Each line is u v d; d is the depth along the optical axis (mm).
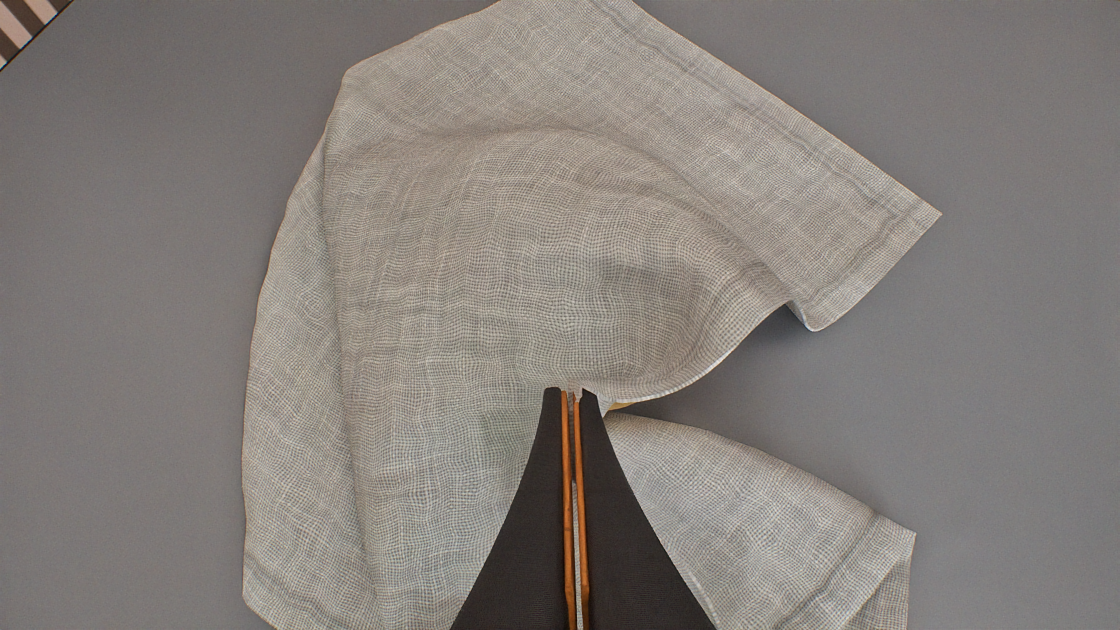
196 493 276
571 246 216
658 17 336
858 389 275
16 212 321
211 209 316
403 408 240
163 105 336
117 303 304
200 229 313
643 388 190
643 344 217
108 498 277
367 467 247
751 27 332
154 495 276
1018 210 295
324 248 300
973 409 270
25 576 269
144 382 292
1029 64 317
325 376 283
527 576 143
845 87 318
